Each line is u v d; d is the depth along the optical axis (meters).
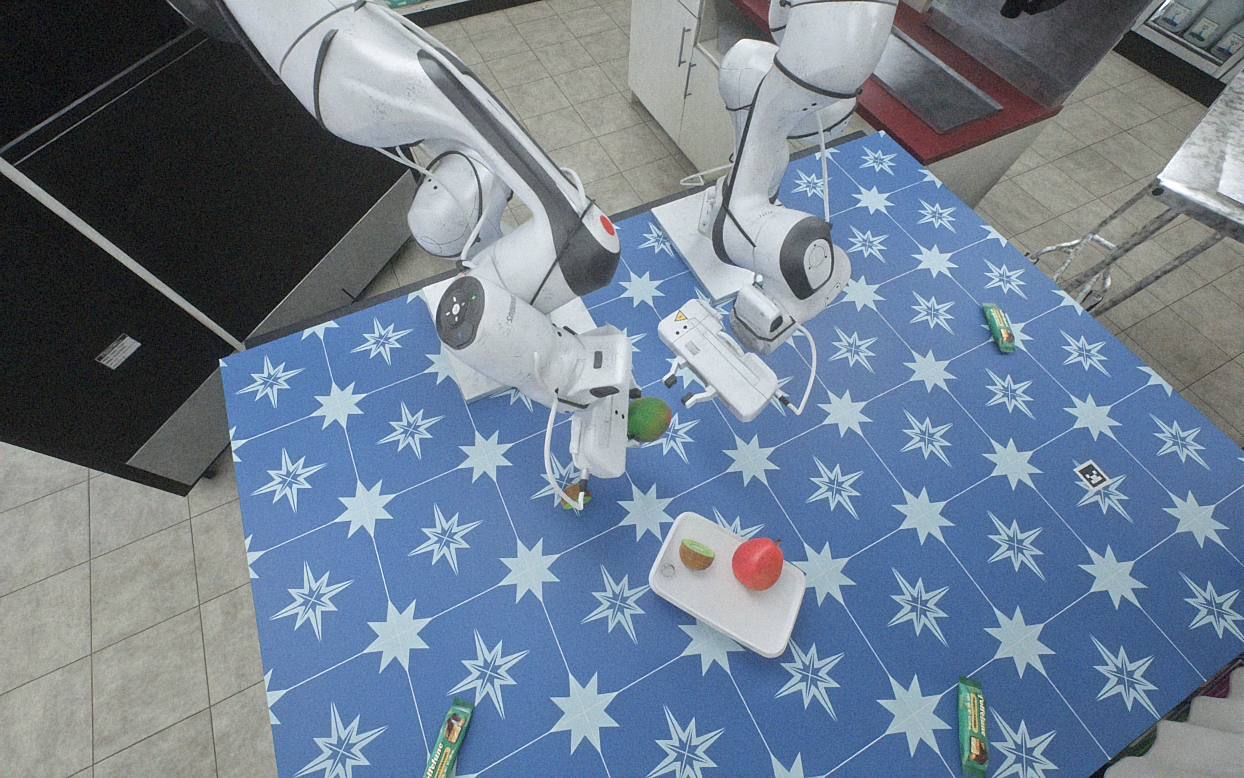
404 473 0.878
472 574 0.802
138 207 1.196
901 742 0.708
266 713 1.434
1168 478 0.901
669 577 0.736
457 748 0.680
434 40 0.421
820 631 0.773
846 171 1.270
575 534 0.834
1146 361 2.058
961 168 1.475
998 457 0.914
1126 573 0.823
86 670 1.475
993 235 1.176
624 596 0.791
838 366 0.998
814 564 0.819
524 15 3.204
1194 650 0.771
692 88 2.181
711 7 1.944
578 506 0.531
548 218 0.450
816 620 0.780
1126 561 0.832
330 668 0.737
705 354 0.690
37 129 0.990
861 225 1.182
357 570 0.801
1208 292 2.238
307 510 0.844
